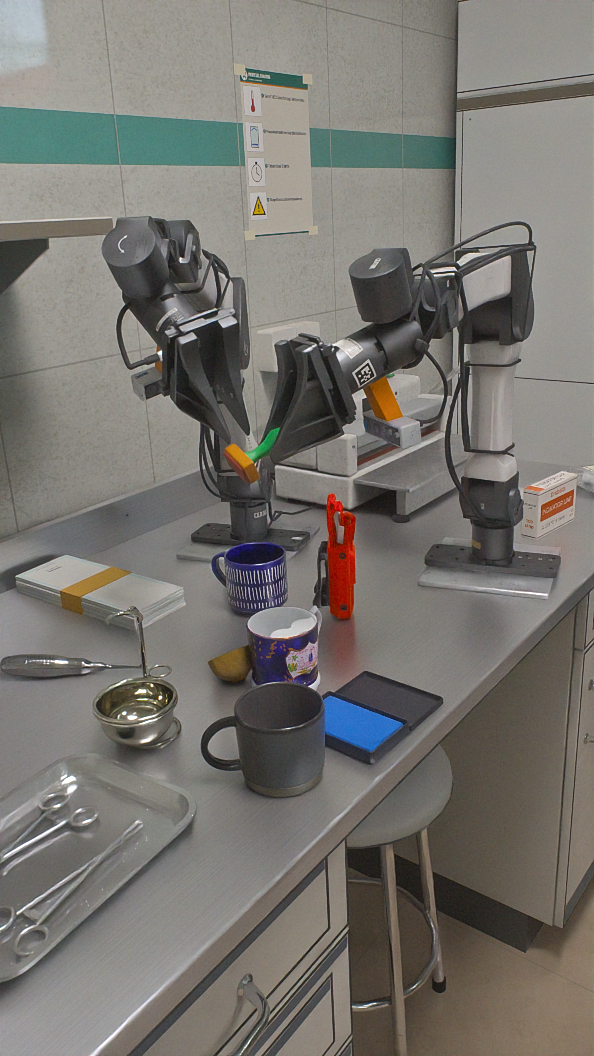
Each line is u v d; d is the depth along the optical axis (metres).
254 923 0.716
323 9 1.735
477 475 1.243
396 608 1.215
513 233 2.160
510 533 1.288
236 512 1.434
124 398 1.497
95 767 0.877
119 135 1.391
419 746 0.914
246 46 1.583
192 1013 0.720
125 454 1.521
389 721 0.924
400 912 1.832
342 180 1.884
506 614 1.181
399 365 0.921
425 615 1.190
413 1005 1.617
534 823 1.602
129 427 1.517
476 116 2.129
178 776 0.874
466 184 2.196
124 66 1.376
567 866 1.590
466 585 1.257
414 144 2.086
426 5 2.024
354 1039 1.557
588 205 2.032
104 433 1.475
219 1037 0.759
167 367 0.913
